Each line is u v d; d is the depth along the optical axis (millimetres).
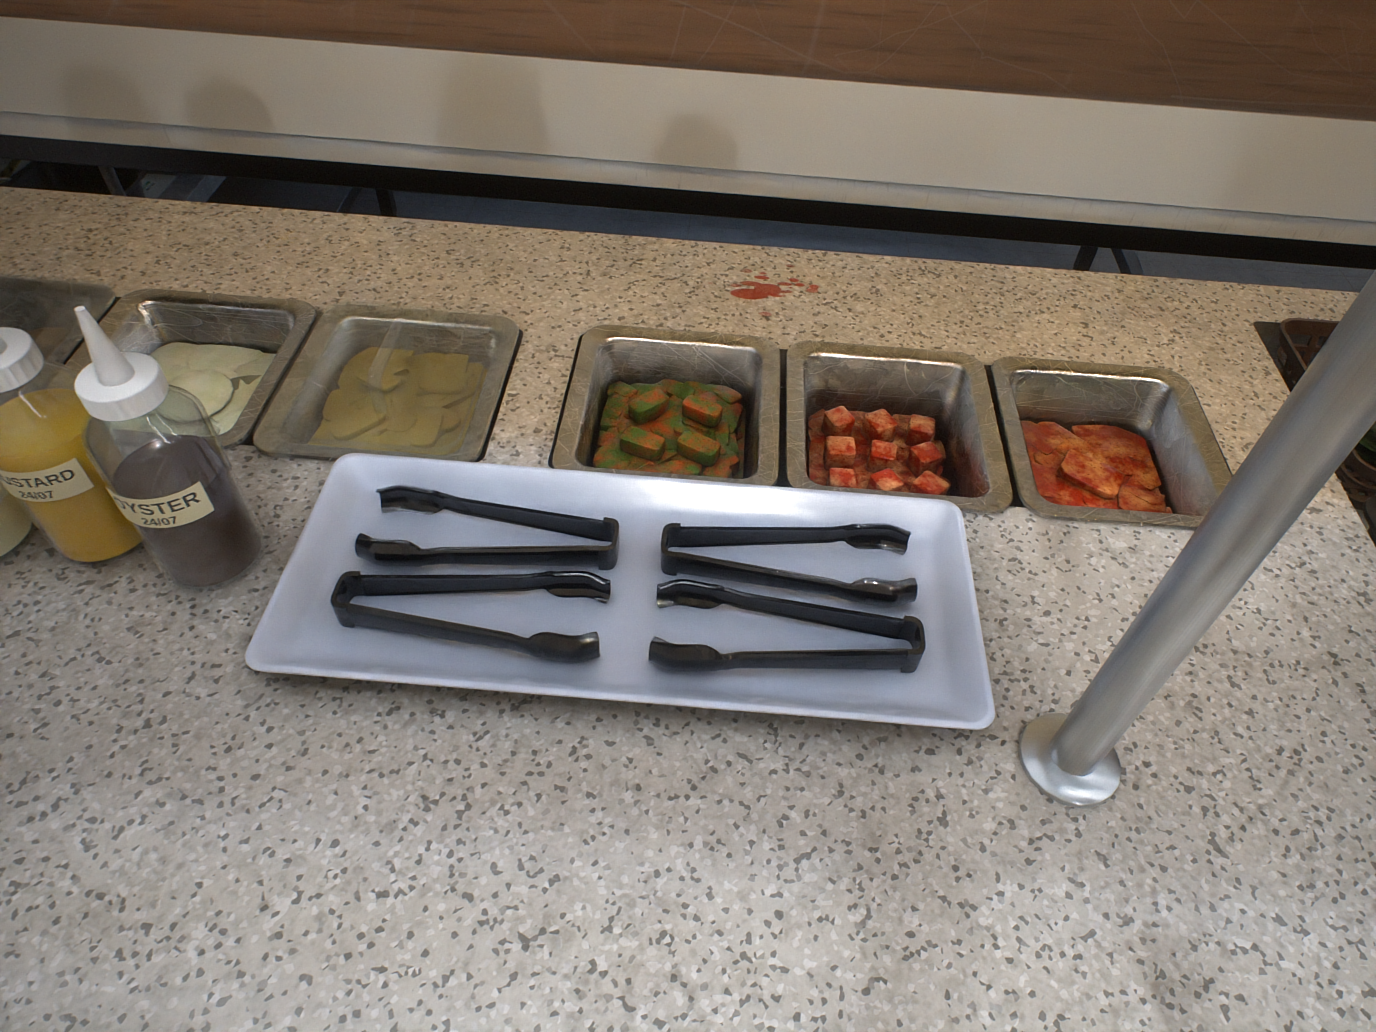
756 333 765
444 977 428
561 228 2489
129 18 115
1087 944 452
